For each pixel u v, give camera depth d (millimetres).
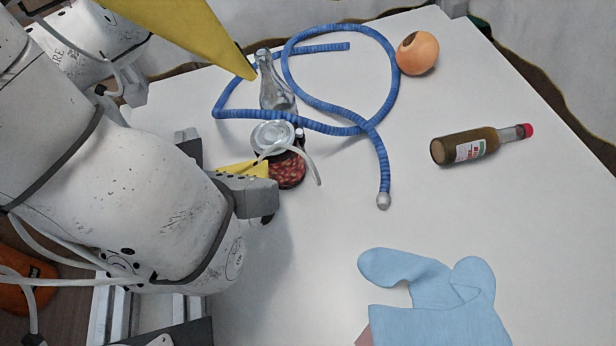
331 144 637
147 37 389
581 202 504
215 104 705
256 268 524
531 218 502
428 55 646
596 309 425
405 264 490
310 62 779
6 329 1394
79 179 195
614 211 489
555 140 569
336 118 671
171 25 135
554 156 553
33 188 187
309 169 603
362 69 740
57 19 360
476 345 419
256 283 510
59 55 358
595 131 556
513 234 493
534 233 489
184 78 818
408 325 443
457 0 767
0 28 160
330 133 577
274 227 558
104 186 193
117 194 195
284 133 523
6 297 1271
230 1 758
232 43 154
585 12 527
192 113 743
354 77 729
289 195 588
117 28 357
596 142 829
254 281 513
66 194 197
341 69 750
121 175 195
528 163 553
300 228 550
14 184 185
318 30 813
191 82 805
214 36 148
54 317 1392
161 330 446
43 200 196
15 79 165
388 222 533
